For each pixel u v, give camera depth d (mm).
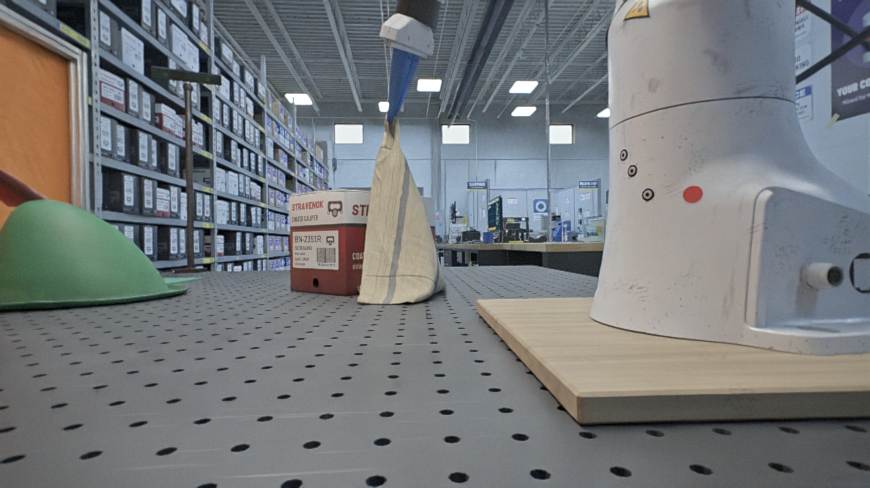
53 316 467
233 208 3351
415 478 132
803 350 218
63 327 400
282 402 198
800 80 313
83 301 522
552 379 197
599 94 12405
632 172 291
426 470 137
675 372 191
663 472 134
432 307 480
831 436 158
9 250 535
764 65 257
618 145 307
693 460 141
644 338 257
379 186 599
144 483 133
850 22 1977
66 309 521
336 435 163
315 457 146
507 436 159
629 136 295
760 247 236
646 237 279
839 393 171
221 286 778
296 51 9330
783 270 243
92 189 1846
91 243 570
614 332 275
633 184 290
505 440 156
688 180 264
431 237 586
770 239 237
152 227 2245
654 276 271
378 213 586
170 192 2416
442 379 227
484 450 149
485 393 205
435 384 219
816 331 237
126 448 156
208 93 2990
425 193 12517
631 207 291
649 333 270
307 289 646
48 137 1159
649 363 205
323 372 243
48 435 169
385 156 609
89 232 576
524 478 131
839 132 2028
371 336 335
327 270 615
